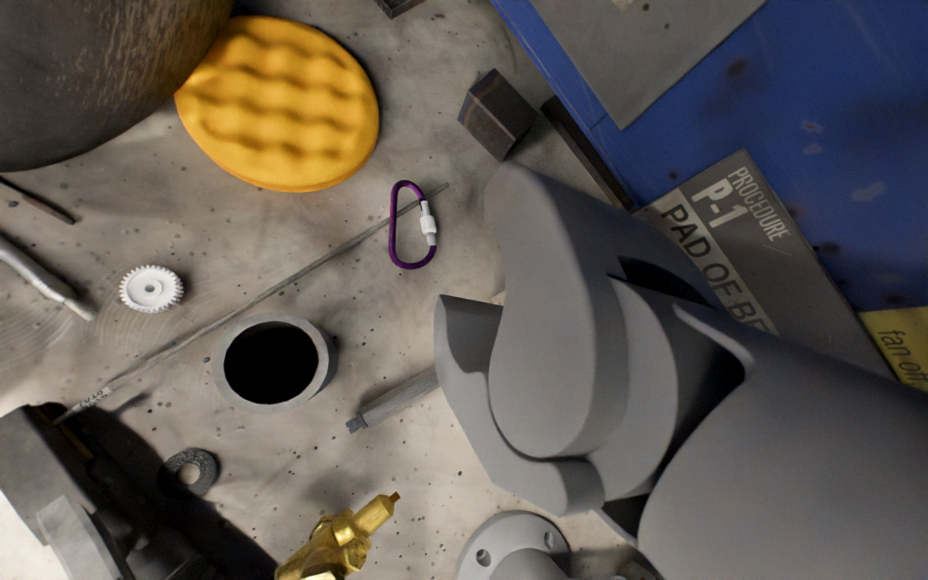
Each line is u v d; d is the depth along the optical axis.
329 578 0.188
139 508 0.213
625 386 0.081
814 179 0.136
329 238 0.286
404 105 0.322
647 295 0.087
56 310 0.228
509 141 0.313
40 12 0.166
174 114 0.264
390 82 0.321
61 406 0.218
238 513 0.243
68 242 0.235
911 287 0.134
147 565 0.200
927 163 0.112
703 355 0.081
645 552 0.077
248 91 0.261
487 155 0.341
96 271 0.237
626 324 0.085
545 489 0.083
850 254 0.142
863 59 0.109
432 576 0.275
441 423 0.293
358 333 0.283
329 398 0.270
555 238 0.093
